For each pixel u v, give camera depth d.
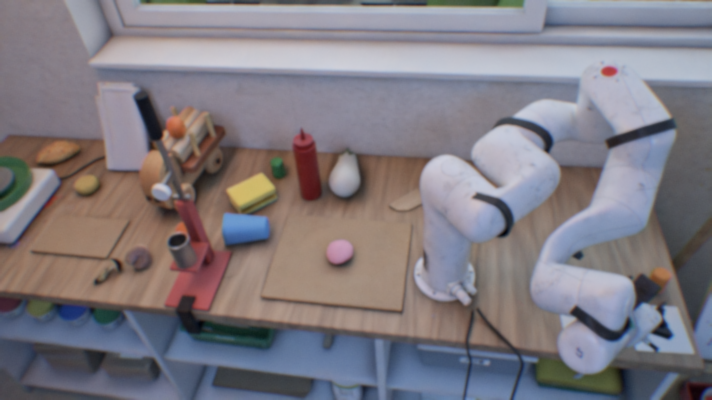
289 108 1.381
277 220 1.287
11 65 1.436
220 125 1.463
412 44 1.311
